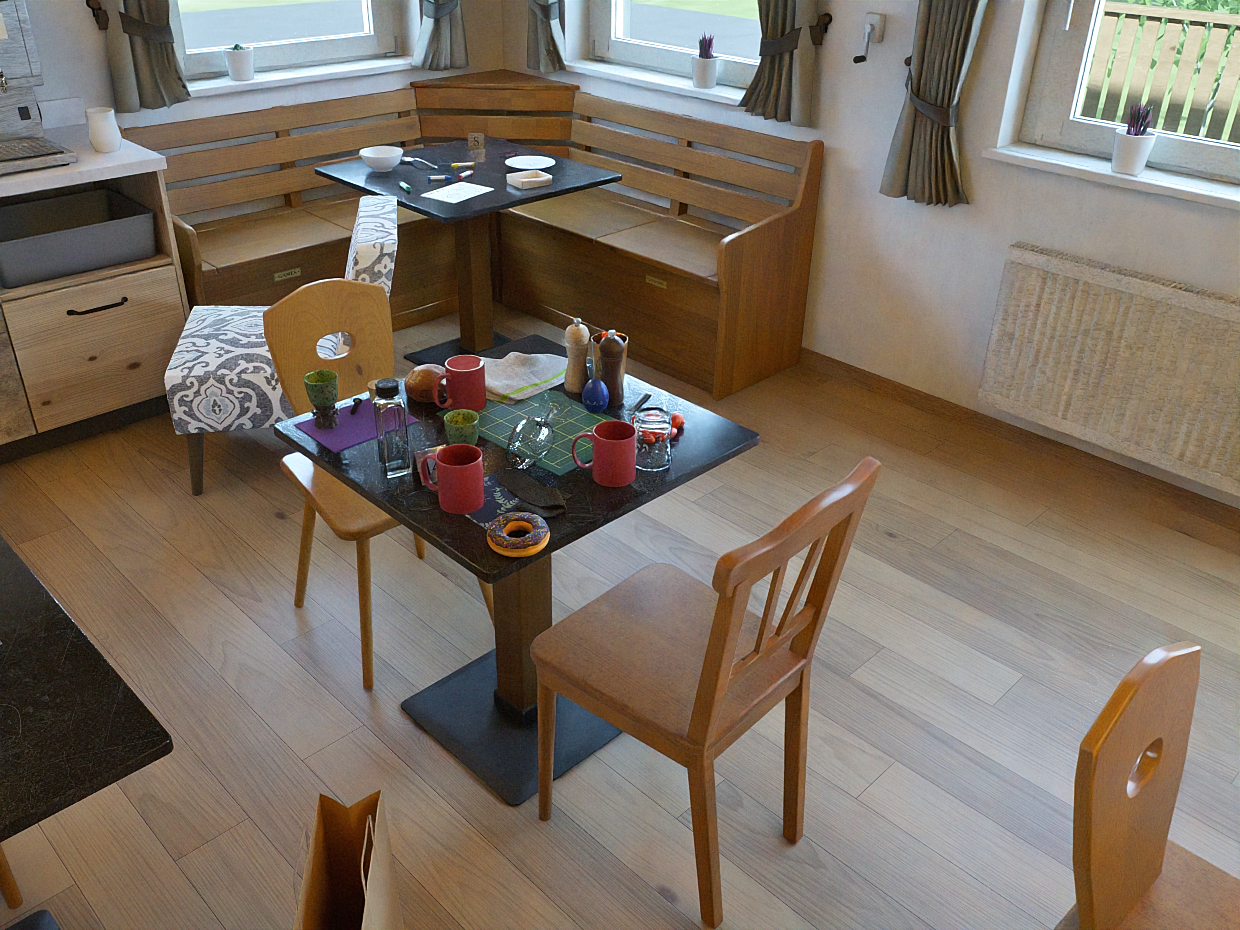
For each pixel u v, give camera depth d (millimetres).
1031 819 2234
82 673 1472
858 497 1761
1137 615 2852
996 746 2417
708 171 4158
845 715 2495
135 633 2701
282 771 2308
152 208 3487
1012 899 2060
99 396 3493
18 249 3199
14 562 1696
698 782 1831
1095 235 3237
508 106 4616
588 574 2963
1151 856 1519
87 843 2131
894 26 3473
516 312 4645
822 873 2104
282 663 2613
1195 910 1518
